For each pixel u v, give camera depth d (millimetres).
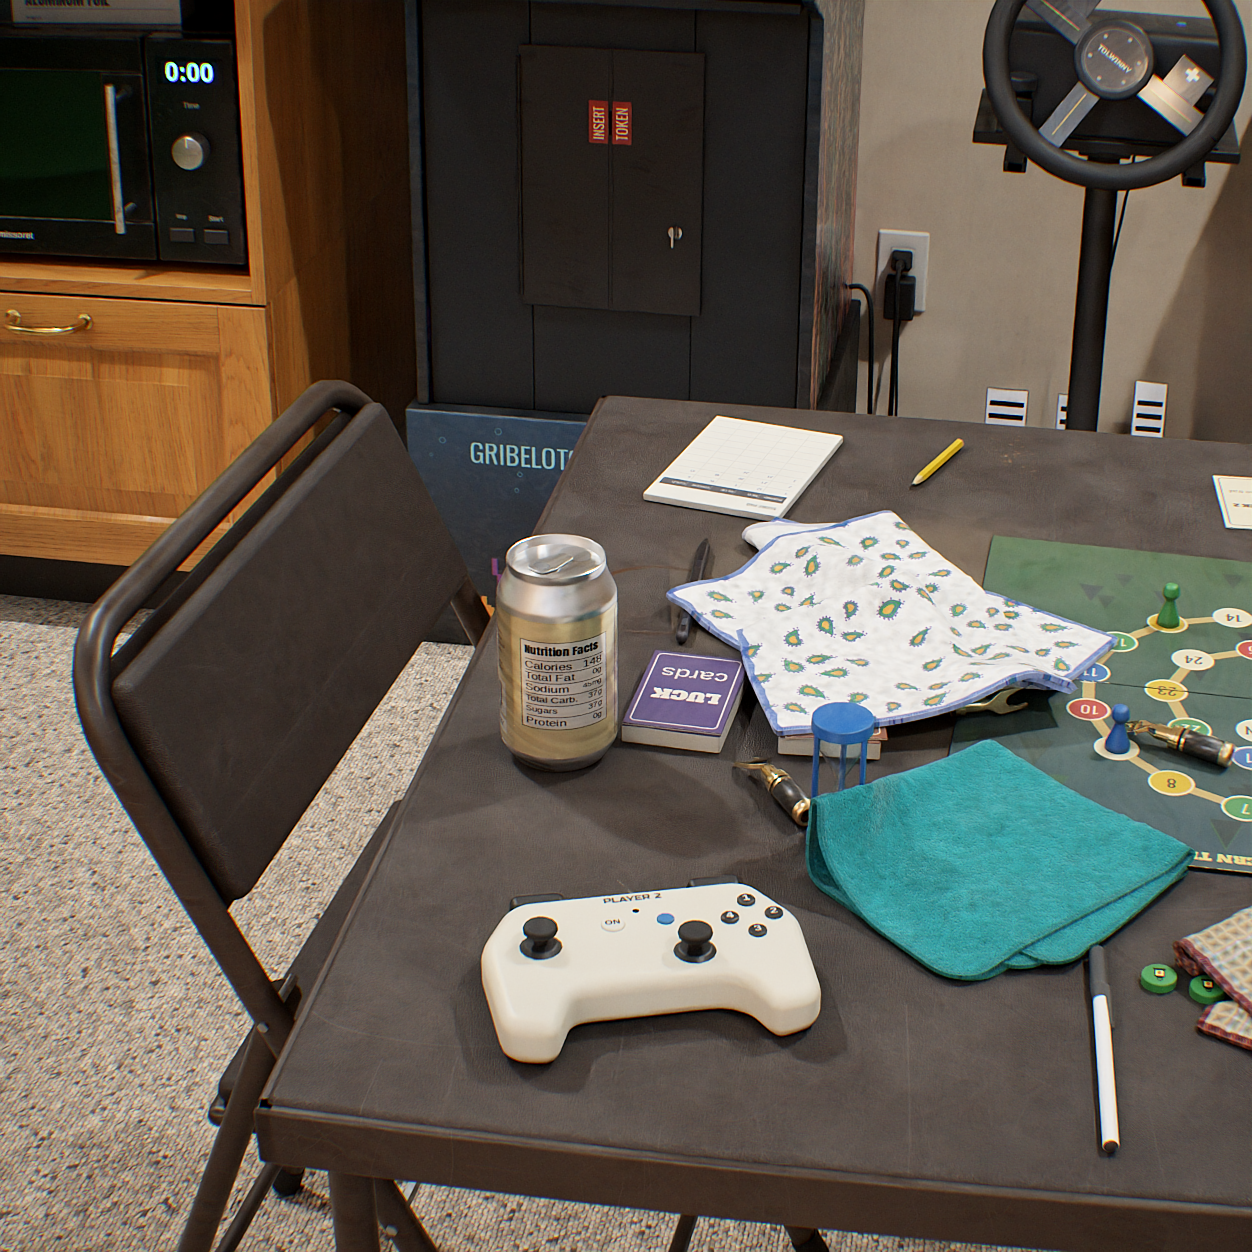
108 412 2712
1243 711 1337
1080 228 3033
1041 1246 982
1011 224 3046
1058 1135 1001
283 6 2555
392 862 1182
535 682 1232
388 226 3067
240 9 2451
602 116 2543
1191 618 1442
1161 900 1167
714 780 1262
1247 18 2865
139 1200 1948
